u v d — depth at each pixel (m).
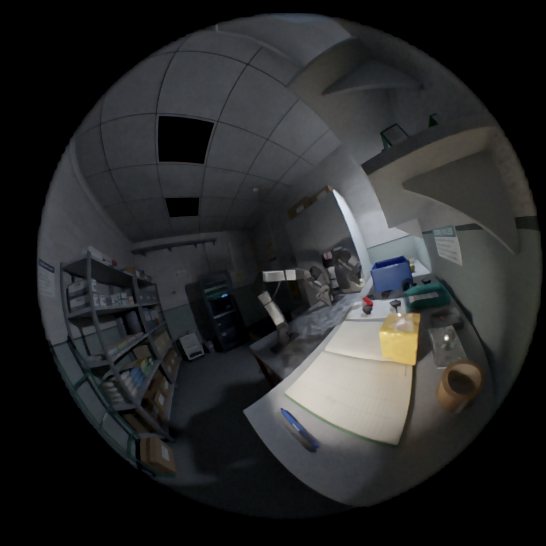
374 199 1.211
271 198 2.298
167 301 1.807
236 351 1.888
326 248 1.350
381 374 0.195
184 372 1.279
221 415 0.615
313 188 1.799
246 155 1.153
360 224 1.428
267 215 2.872
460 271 0.206
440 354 0.126
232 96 0.423
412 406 0.085
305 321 0.853
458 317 0.170
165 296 1.801
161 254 1.881
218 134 0.749
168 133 0.460
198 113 0.448
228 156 1.069
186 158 0.827
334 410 0.156
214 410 0.664
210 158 0.987
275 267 3.057
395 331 0.212
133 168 0.489
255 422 0.160
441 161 0.062
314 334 0.641
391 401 0.119
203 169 1.085
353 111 0.187
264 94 0.485
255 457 0.246
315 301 1.638
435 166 0.076
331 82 0.102
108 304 0.421
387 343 0.227
